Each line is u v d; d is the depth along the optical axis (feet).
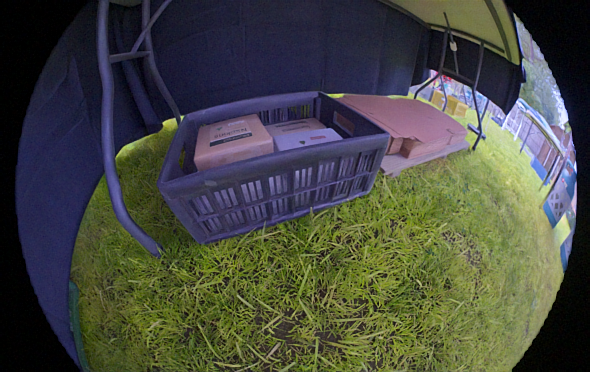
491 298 0.536
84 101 0.504
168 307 0.638
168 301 0.697
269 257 0.986
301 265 0.954
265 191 0.897
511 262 0.627
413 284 0.776
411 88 4.718
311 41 2.167
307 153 0.797
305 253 1.008
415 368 0.424
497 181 1.474
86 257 0.667
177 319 0.617
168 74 1.764
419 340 0.541
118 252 0.809
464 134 1.914
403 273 0.825
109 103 0.473
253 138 0.840
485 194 1.289
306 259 0.954
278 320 0.728
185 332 0.605
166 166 0.713
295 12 1.700
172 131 2.237
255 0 1.380
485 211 1.090
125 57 0.516
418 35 2.309
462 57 1.752
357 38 2.257
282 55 2.220
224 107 1.323
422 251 0.915
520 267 0.525
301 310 0.769
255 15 1.583
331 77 2.769
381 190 1.373
